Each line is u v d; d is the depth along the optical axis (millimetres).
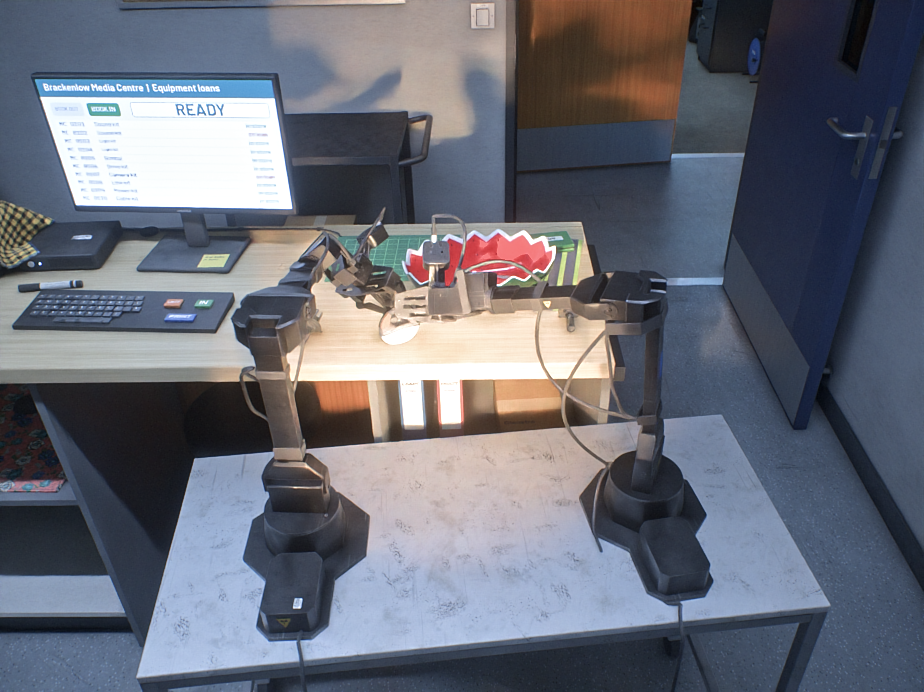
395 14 2878
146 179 1774
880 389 2402
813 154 2512
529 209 4194
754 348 3083
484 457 1503
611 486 1338
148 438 2086
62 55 2973
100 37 2934
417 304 1407
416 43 2936
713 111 5419
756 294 3050
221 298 1683
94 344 1581
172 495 2241
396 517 1381
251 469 1488
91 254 1811
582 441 1534
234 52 2961
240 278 1789
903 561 2243
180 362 1525
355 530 1347
